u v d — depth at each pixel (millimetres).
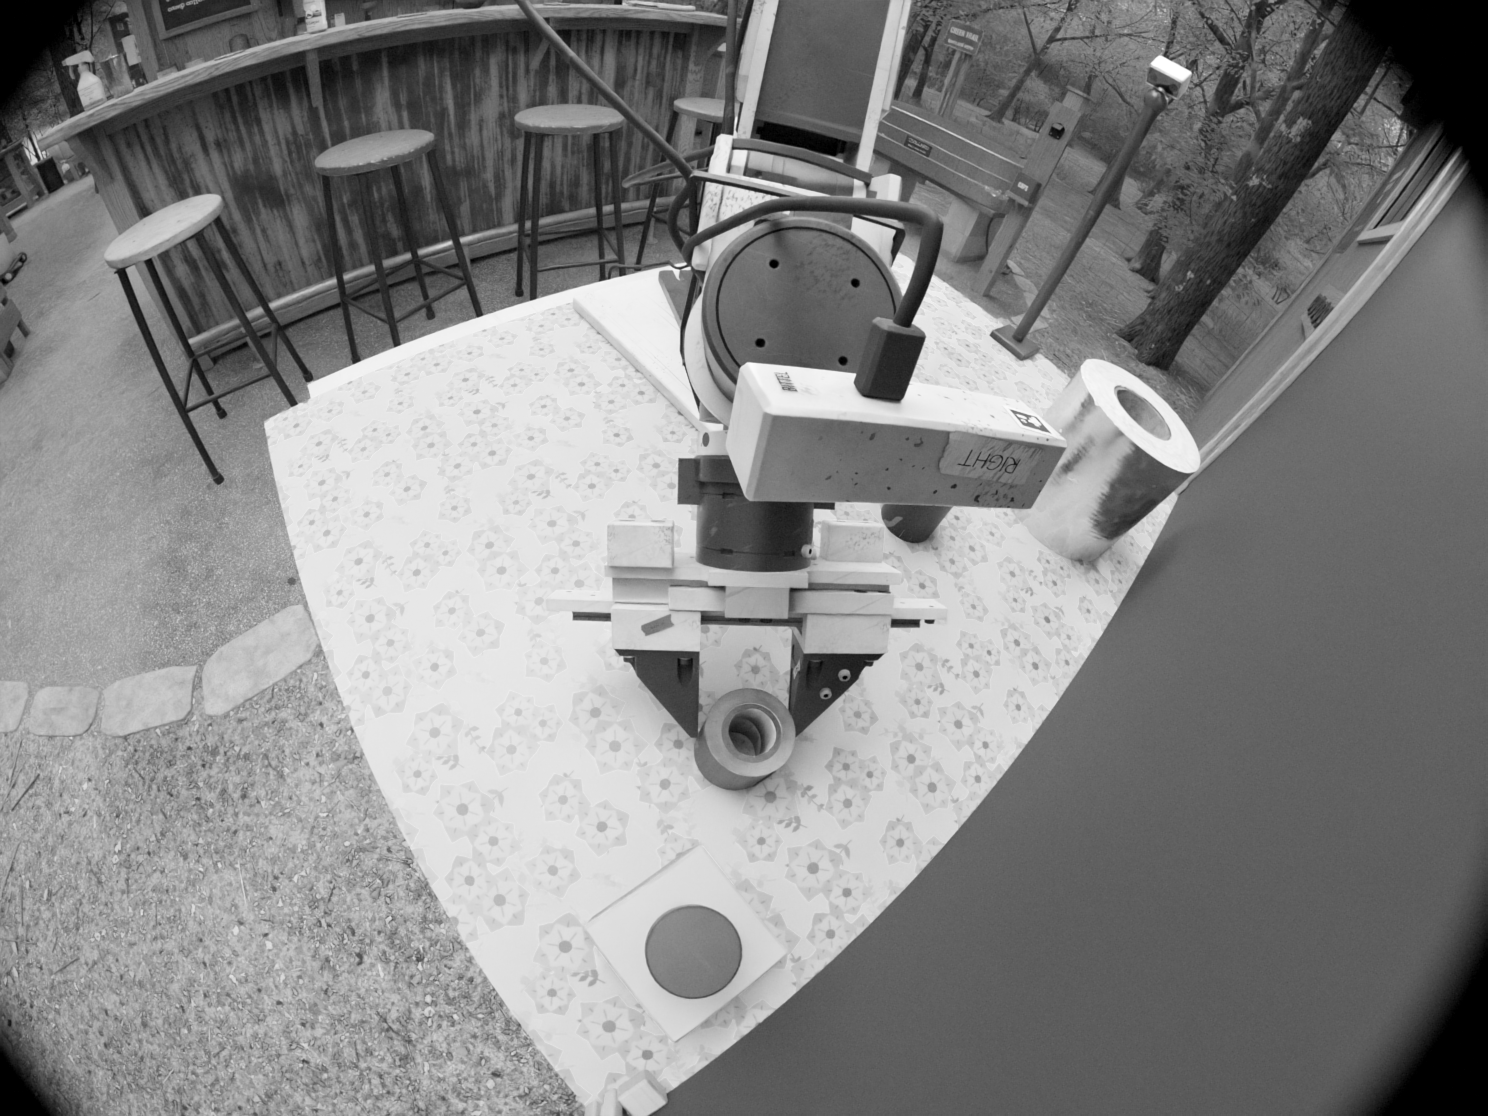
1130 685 265
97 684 859
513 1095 683
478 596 335
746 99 186
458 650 314
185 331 1272
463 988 778
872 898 274
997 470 127
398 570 334
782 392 110
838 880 278
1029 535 451
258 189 1180
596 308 501
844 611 247
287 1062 602
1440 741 55
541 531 369
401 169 1484
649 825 280
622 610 246
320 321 1678
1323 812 79
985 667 369
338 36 849
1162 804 150
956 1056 117
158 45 1173
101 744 795
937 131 2319
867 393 115
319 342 1610
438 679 302
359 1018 695
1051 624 401
